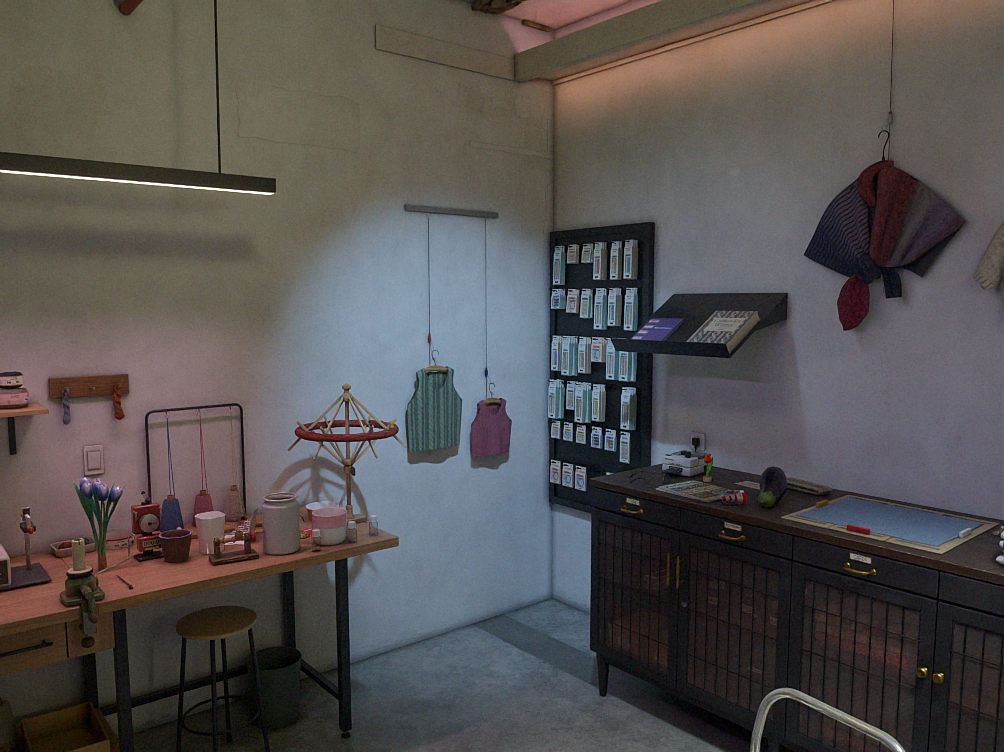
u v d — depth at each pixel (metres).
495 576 4.566
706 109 3.792
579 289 4.367
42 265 2.982
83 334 3.091
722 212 3.760
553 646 4.179
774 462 3.627
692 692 3.195
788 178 3.485
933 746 2.463
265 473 3.621
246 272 3.497
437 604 4.311
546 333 4.689
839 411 3.370
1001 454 2.891
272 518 2.999
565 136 4.538
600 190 4.355
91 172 2.616
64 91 2.985
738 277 3.714
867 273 3.111
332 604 3.892
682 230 3.946
